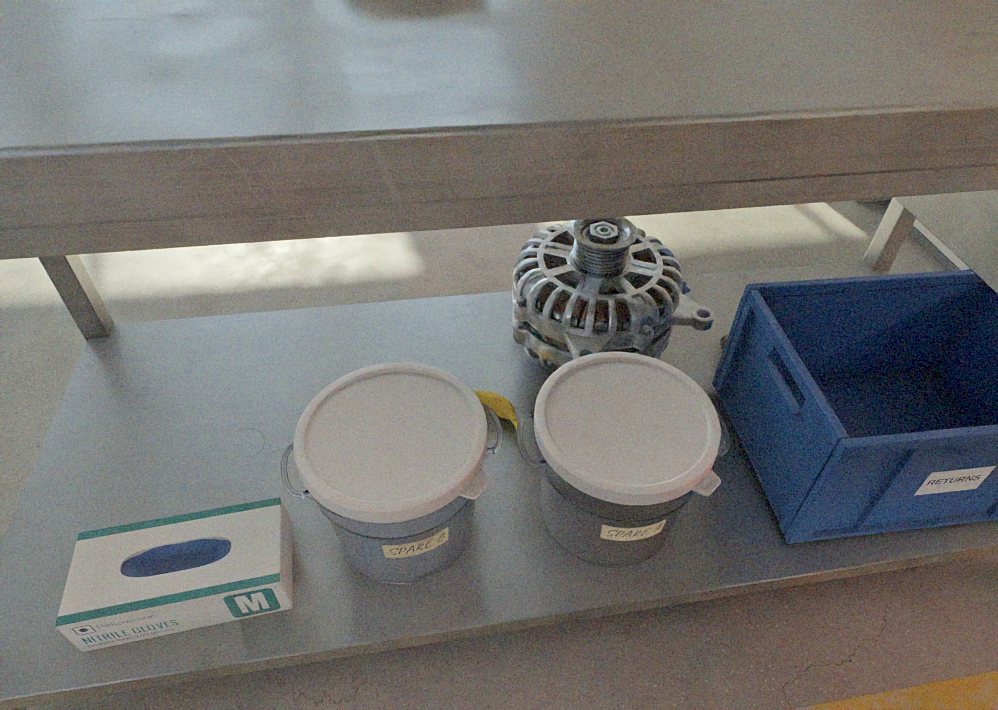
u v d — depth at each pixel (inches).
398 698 36.79
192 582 30.12
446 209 15.75
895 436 29.88
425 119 12.51
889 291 38.98
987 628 40.67
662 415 31.60
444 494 27.93
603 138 12.91
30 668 29.85
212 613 30.74
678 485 28.57
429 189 13.03
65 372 53.57
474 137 12.44
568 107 13.08
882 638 40.03
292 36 15.35
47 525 35.00
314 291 61.90
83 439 39.09
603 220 40.30
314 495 28.27
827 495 32.06
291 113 12.52
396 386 32.42
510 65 14.51
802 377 32.51
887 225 51.46
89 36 14.96
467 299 49.43
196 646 30.78
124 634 30.19
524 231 70.05
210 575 30.39
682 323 39.81
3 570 33.13
